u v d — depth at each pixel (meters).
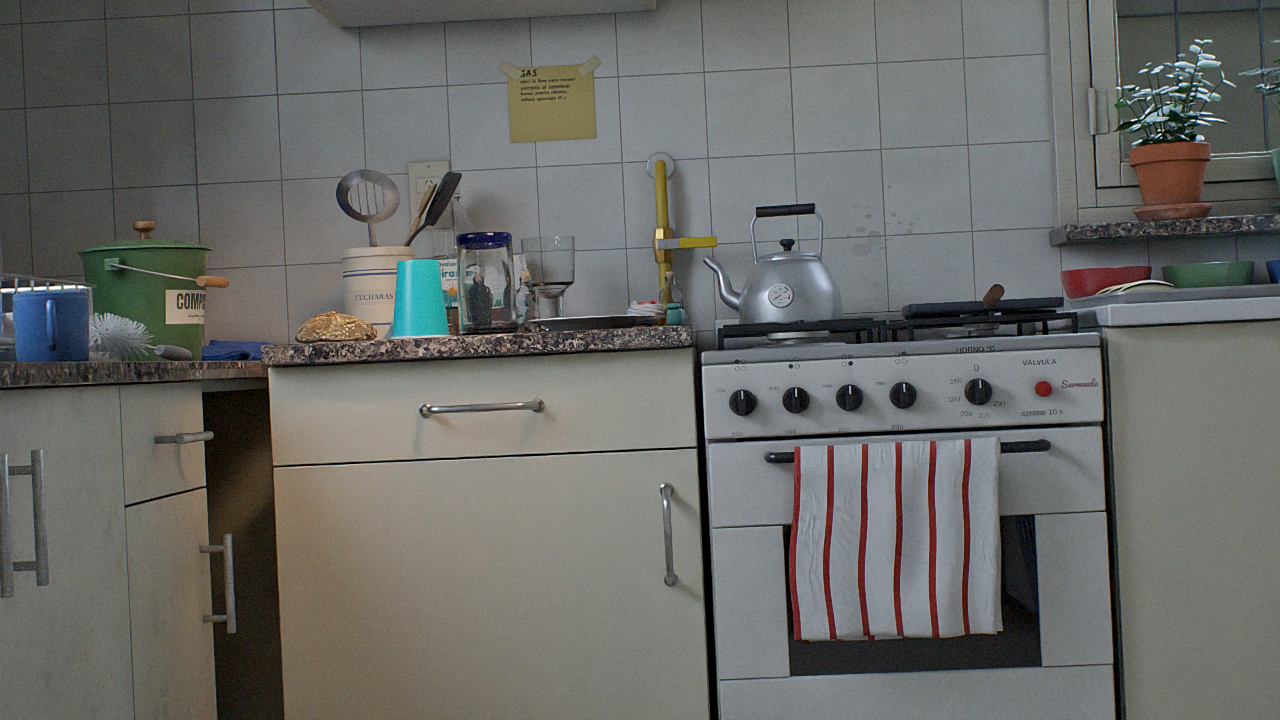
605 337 2.621
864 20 3.224
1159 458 2.618
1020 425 2.633
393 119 3.256
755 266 2.996
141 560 2.298
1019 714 2.603
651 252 3.237
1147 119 3.058
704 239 3.161
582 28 3.243
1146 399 2.618
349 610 2.663
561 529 2.651
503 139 3.248
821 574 2.547
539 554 2.652
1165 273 3.088
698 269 3.234
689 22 3.236
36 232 3.281
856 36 3.224
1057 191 3.201
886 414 2.611
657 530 2.645
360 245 3.258
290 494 2.666
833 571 2.546
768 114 3.230
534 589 2.652
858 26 3.224
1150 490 2.618
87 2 3.278
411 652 2.659
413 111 3.255
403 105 3.255
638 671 2.646
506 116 3.248
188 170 3.270
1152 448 2.618
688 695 2.643
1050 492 2.602
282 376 2.667
